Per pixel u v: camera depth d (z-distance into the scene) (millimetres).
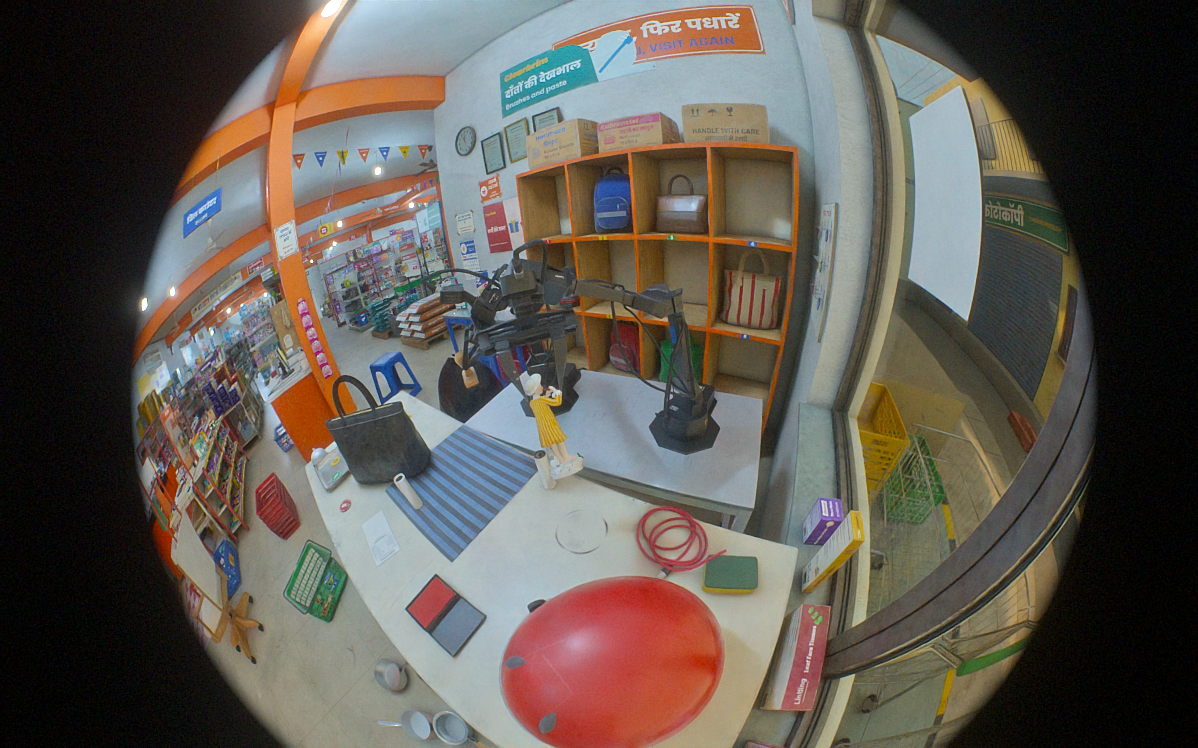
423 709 606
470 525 585
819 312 934
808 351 1184
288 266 1049
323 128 1137
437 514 606
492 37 1072
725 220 1446
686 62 957
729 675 306
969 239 173
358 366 3797
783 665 319
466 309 2366
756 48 720
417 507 614
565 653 200
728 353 1898
